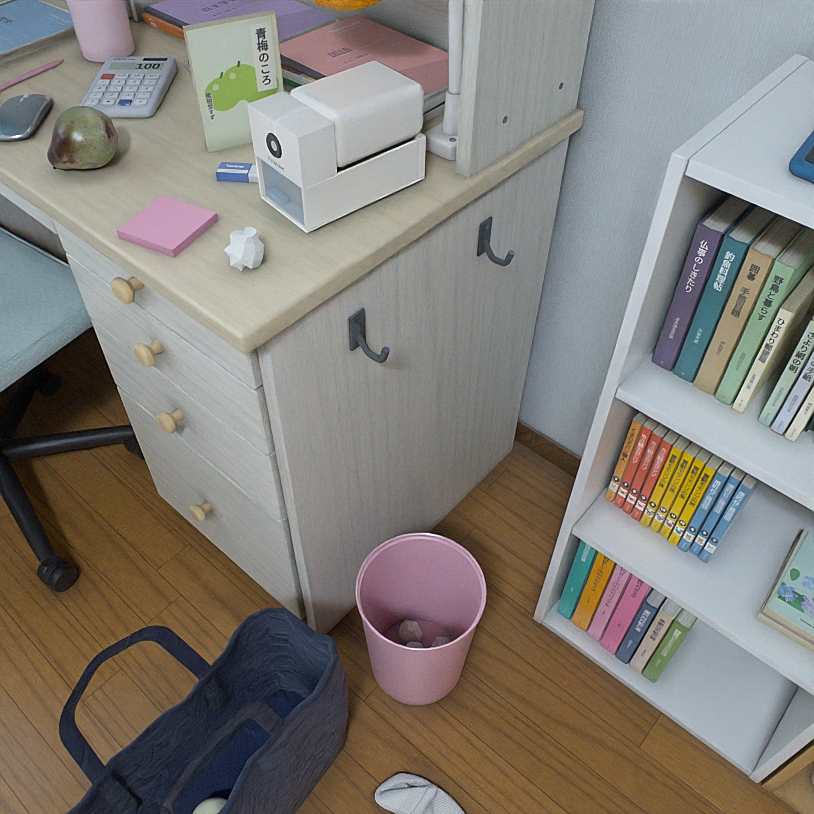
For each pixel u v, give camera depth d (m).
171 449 1.174
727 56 0.871
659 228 0.707
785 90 0.741
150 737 0.934
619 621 1.184
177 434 1.109
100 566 1.370
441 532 1.428
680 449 0.951
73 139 0.846
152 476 1.355
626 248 1.126
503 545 1.411
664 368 0.885
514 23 0.806
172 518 1.440
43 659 1.251
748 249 0.736
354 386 0.939
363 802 1.115
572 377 1.364
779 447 0.810
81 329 1.156
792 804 1.104
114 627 1.292
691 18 0.874
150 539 1.409
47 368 1.622
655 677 1.210
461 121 0.856
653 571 1.034
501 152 0.923
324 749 1.075
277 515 1.013
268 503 1.009
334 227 0.828
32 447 1.413
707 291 0.787
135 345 0.931
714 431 0.823
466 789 1.128
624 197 1.078
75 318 1.142
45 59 1.106
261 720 0.876
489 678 1.243
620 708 1.211
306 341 0.813
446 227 0.914
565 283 1.247
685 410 0.843
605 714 1.205
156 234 0.801
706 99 0.918
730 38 0.858
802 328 0.936
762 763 1.102
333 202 0.813
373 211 0.849
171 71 1.048
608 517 1.092
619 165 1.053
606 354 1.276
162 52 1.120
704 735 1.167
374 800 1.117
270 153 0.788
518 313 1.219
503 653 1.272
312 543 1.071
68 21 1.152
